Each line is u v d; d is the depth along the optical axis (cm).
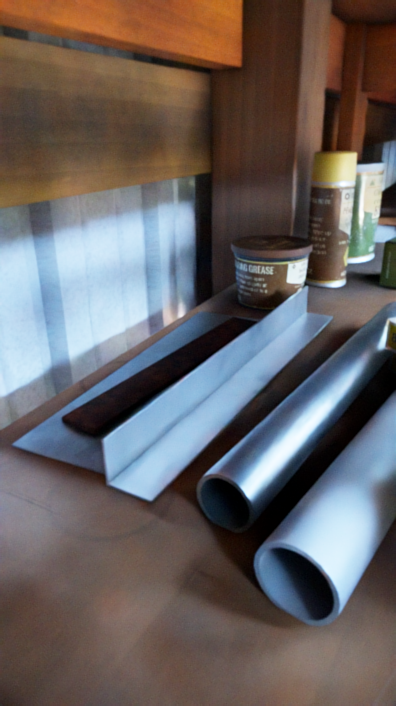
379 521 28.1
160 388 48.9
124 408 45.1
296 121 73.3
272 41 71.0
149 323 83.9
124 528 32.6
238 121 77.1
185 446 40.4
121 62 58.0
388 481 30.1
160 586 28.3
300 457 35.6
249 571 29.2
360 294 77.3
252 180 79.4
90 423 42.9
